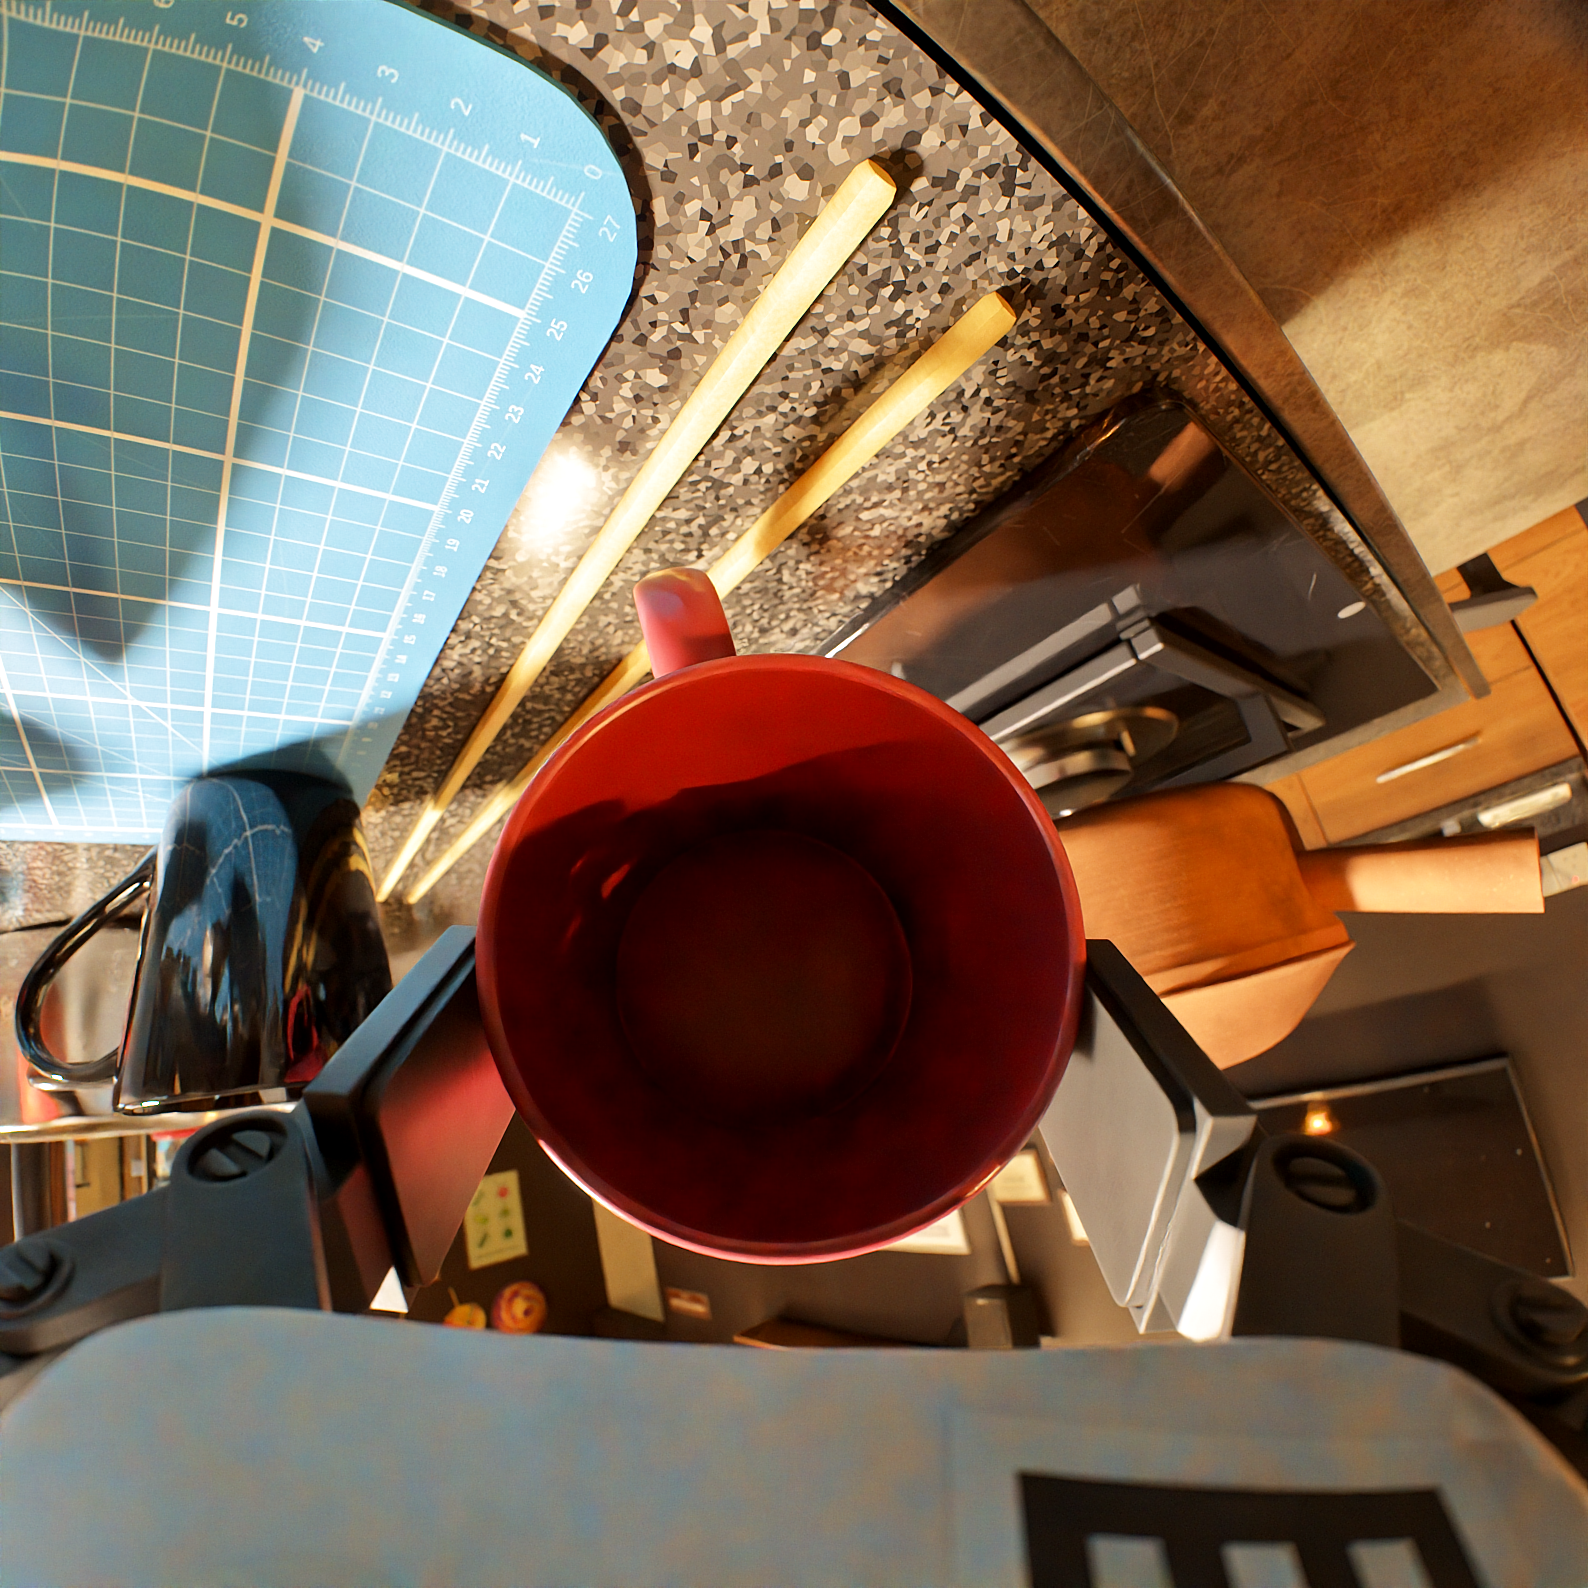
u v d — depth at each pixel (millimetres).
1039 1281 2529
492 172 94
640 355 132
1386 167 207
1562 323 281
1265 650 308
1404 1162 1673
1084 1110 93
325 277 102
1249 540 220
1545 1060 1520
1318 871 288
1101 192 115
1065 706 283
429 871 372
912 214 116
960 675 270
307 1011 203
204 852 212
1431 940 1740
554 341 122
